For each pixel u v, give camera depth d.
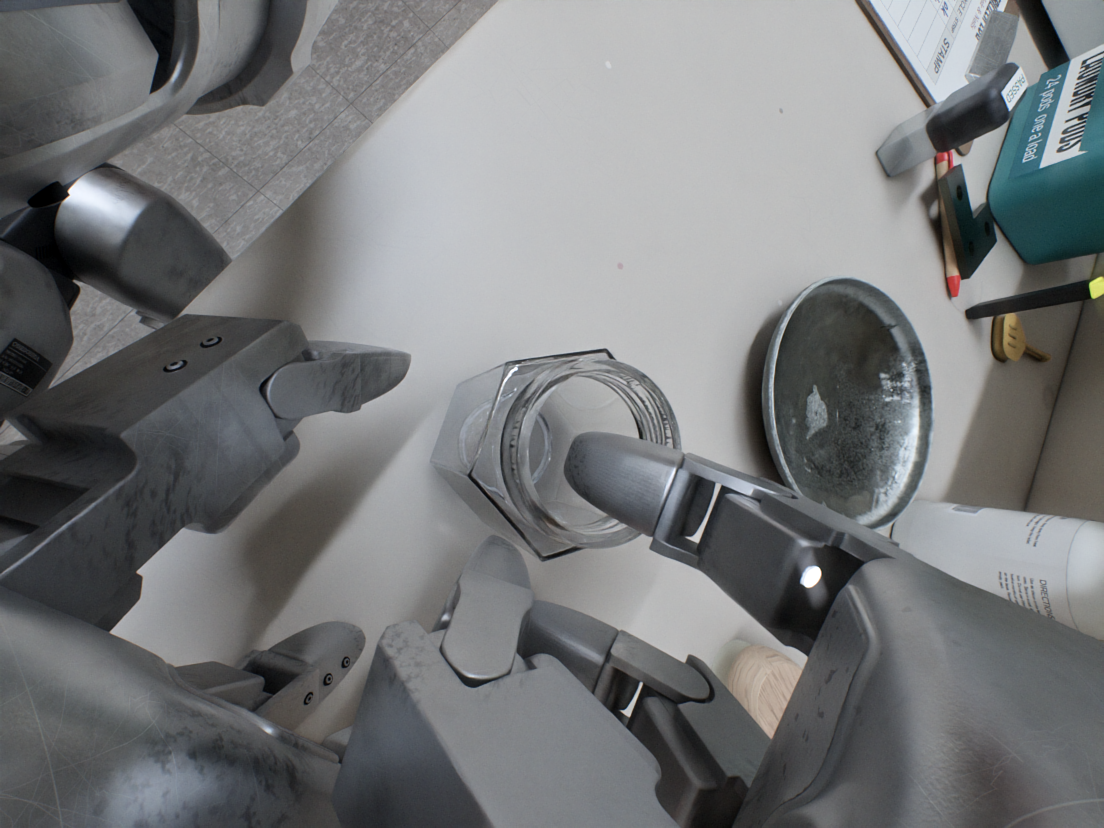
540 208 0.250
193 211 0.935
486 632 0.070
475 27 0.240
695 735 0.105
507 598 0.081
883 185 0.379
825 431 0.334
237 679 0.126
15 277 0.276
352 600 0.203
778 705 0.256
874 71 0.381
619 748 0.057
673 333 0.283
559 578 0.245
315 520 0.199
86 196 0.326
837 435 0.338
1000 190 0.434
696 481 0.121
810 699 0.067
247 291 0.192
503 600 0.080
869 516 0.319
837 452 0.335
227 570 0.185
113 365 0.080
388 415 0.213
